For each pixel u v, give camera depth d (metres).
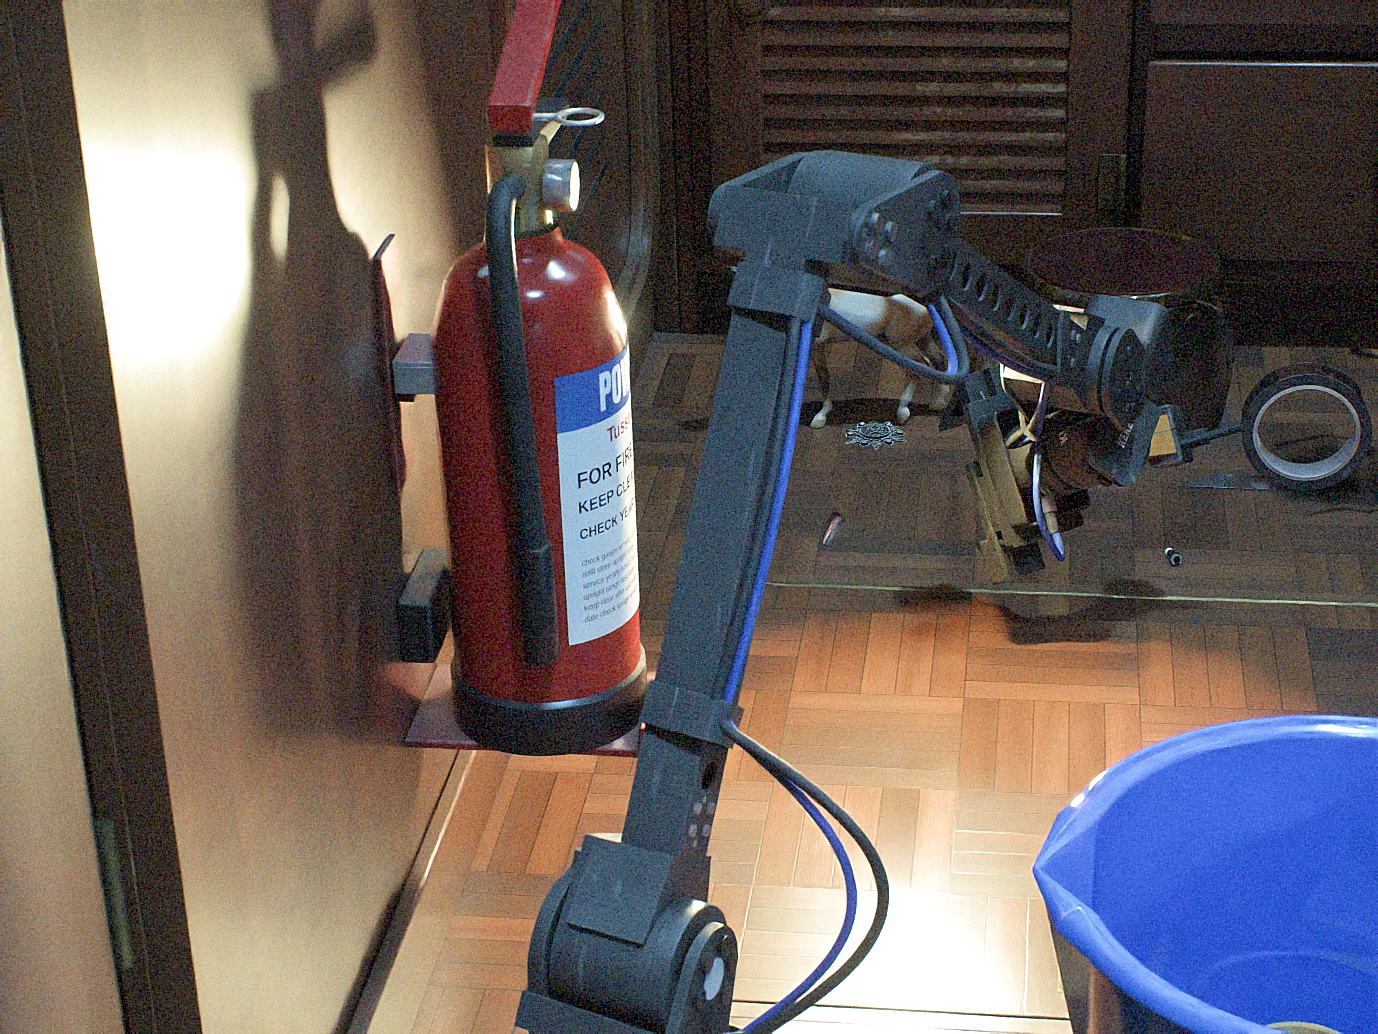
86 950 0.936
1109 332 1.704
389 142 1.446
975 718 1.807
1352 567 1.988
